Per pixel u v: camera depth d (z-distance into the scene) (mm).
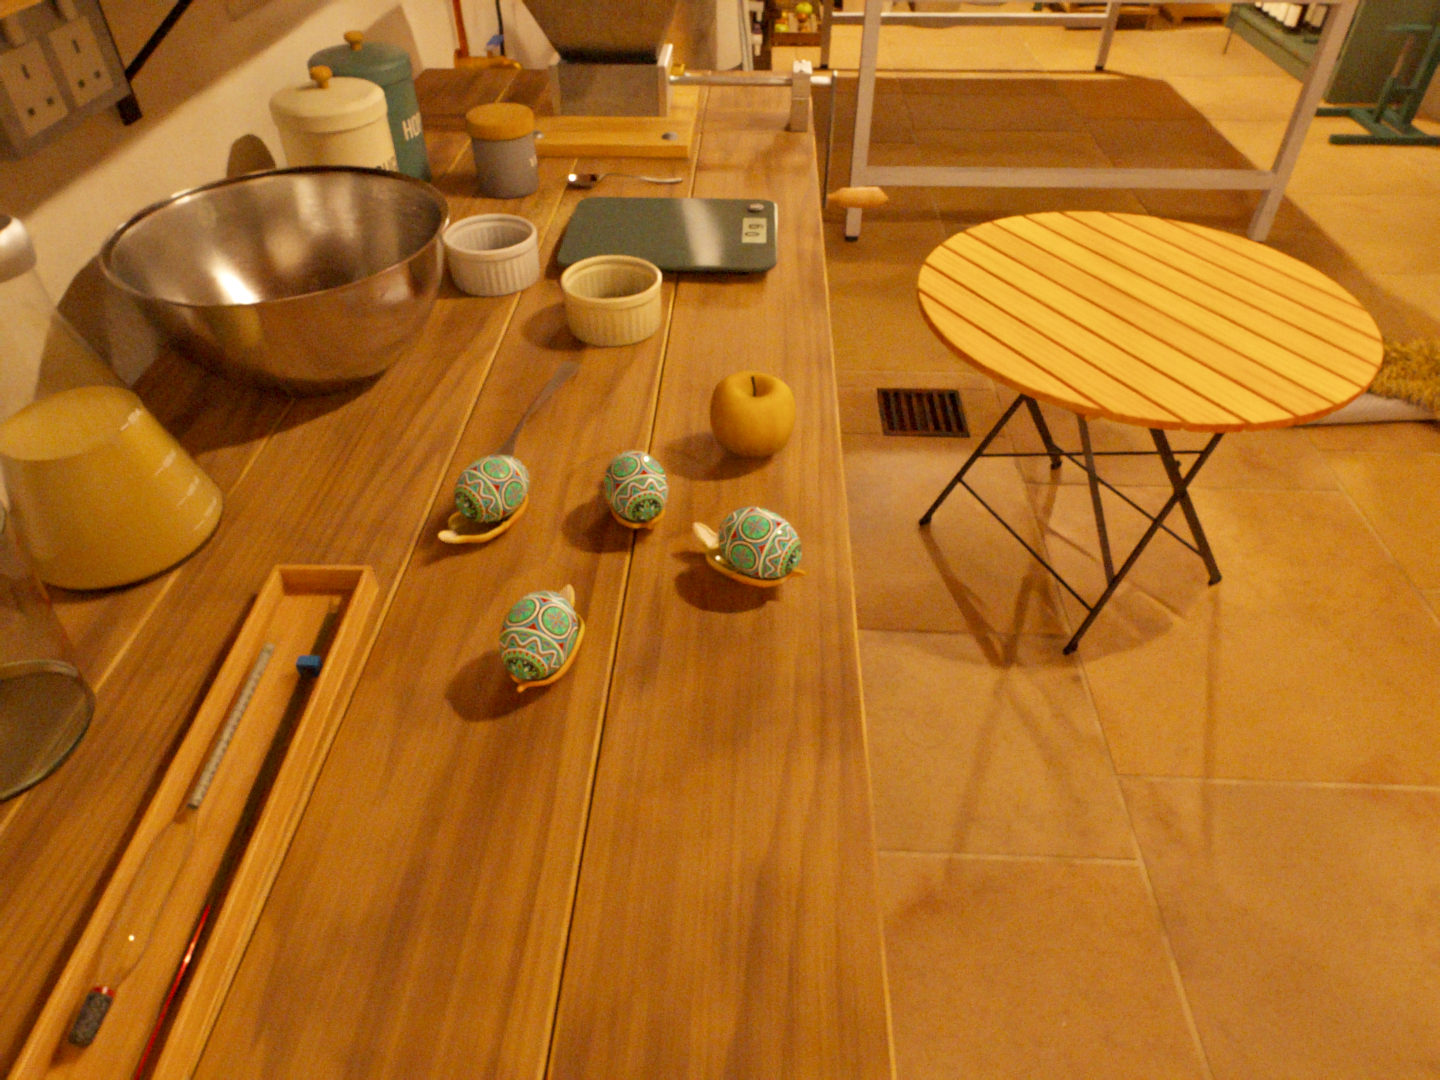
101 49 715
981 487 2077
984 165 3484
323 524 679
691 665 579
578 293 892
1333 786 1511
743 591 627
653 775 521
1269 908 1358
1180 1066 1202
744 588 629
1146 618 1782
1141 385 1361
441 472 724
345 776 521
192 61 907
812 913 461
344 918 461
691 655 585
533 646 536
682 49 1750
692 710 554
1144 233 1741
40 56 655
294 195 861
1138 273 1625
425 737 540
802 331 881
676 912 462
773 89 1417
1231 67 4373
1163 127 3777
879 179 2872
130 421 604
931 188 3333
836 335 2570
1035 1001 1263
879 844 1435
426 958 446
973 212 3170
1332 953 1309
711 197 1115
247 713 548
